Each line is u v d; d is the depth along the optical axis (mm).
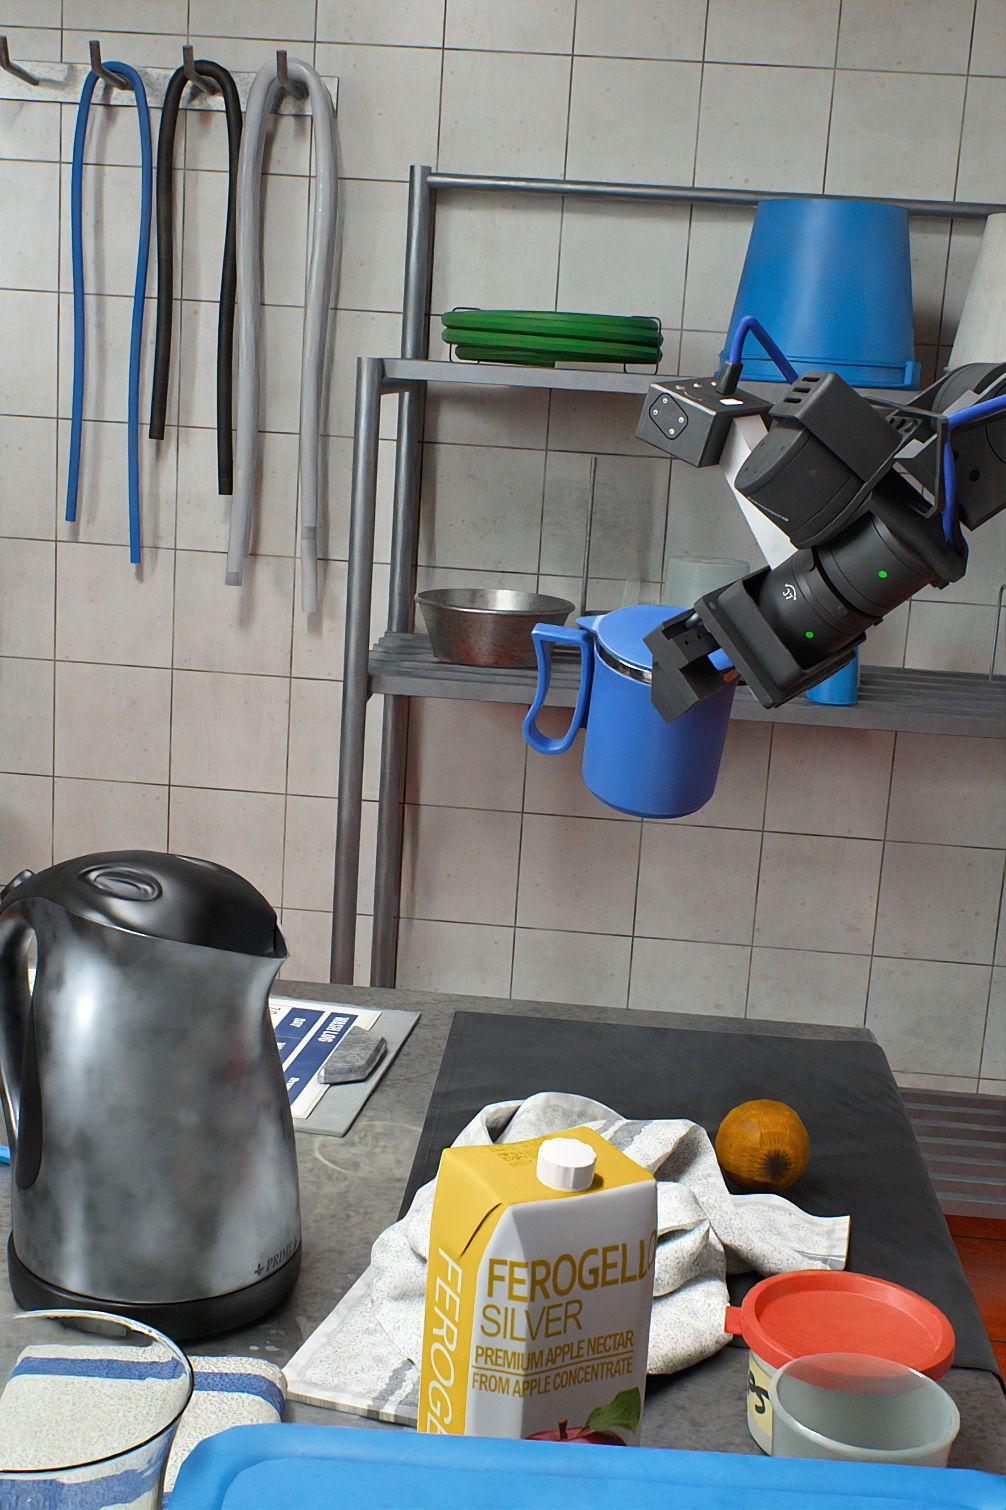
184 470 3028
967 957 3096
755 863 3090
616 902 3123
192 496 3036
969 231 2859
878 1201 1114
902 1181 1140
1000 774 3028
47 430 3032
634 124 2864
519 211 2904
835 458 940
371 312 2953
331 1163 1122
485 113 2877
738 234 2886
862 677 2855
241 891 927
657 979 3145
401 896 3150
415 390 2914
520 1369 663
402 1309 931
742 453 1005
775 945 3117
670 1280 943
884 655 3003
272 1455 553
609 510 2989
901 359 2554
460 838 3121
